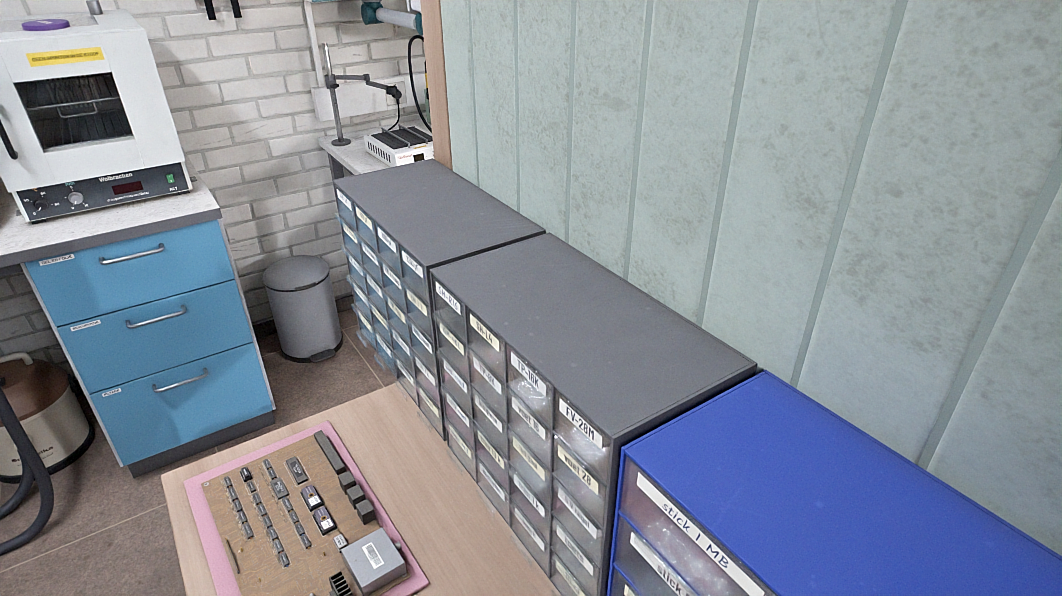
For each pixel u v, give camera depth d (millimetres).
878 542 364
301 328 2456
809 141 415
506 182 769
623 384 483
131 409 1869
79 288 1652
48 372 2025
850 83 382
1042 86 305
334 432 964
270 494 859
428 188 820
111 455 2127
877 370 423
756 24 422
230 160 2330
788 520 377
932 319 382
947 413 393
